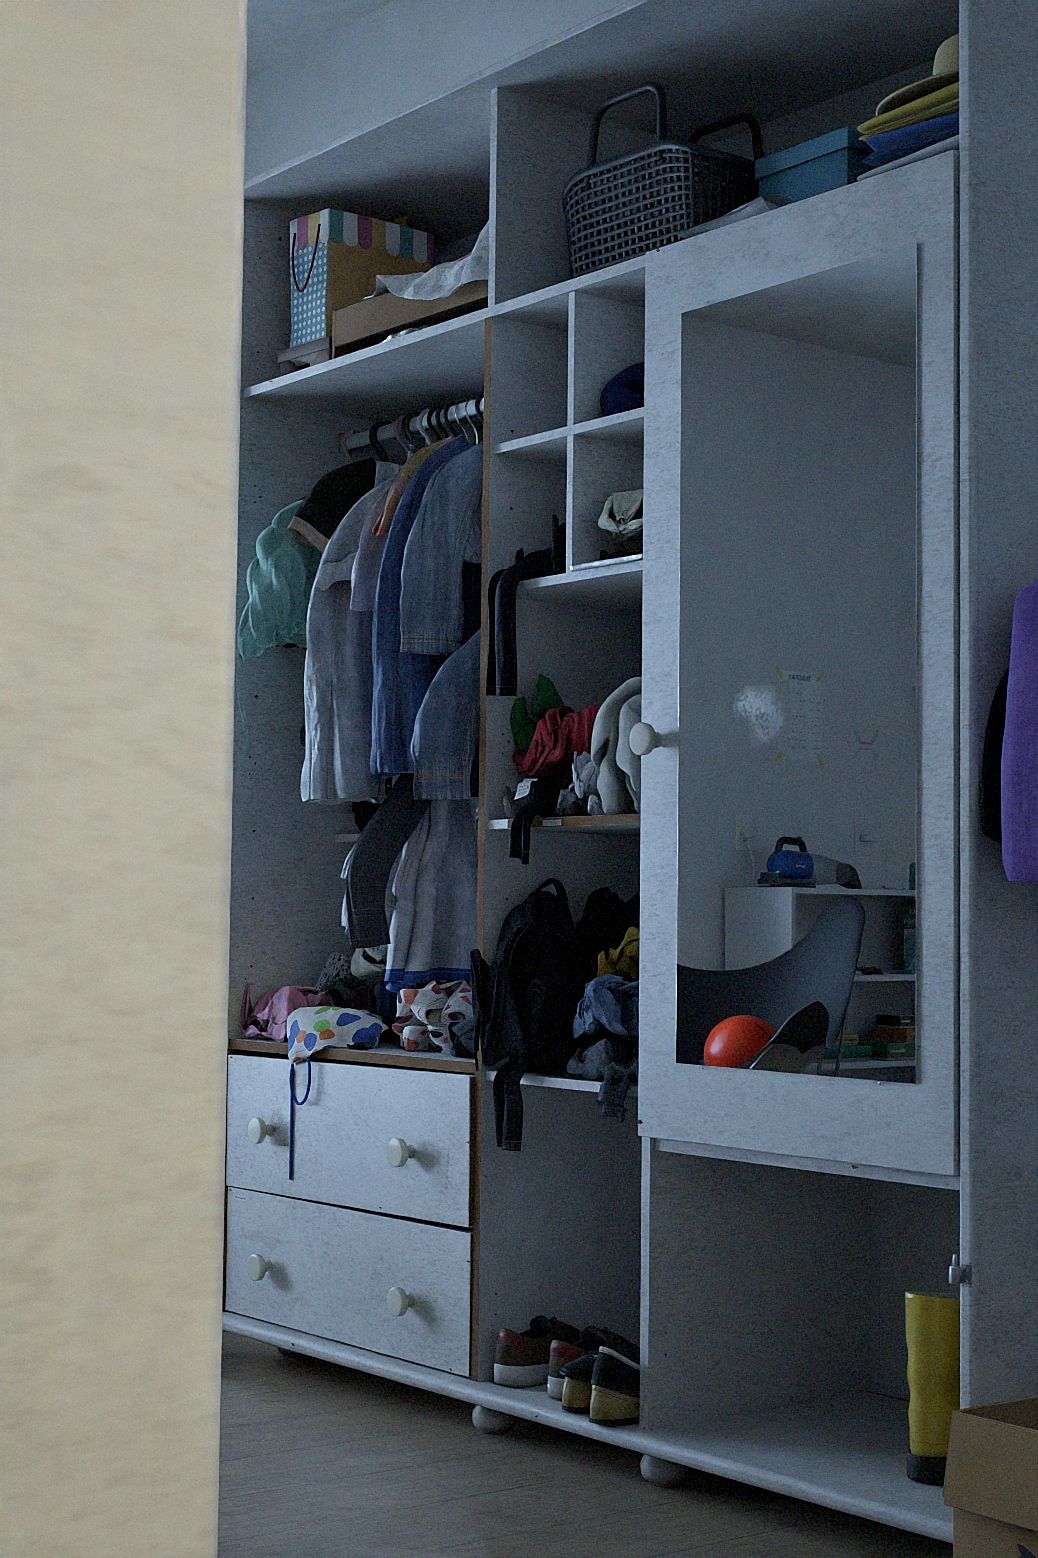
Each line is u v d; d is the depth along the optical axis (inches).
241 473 170.51
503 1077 140.68
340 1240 154.70
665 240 138.29
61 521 9.93
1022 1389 112.88
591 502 140.65
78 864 9.91
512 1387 140.73
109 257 10.14
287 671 172.27
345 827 174.91
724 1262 133.83
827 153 131.38
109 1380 9.90
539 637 147.84
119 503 10.11
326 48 199.26
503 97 147.92
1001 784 110.42
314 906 172.86
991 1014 112.65
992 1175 112.18
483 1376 142.50
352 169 164.36
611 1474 132.10
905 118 124.61
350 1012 159.62
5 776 9.72
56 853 9.85
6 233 9.83
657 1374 130.26
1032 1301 113.63
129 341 10.18
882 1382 140.08
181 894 10.22
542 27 174.90
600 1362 130.13
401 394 169.06
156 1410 10.03
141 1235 10.03
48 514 9.90
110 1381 9.90
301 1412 147.53
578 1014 137.11
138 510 10.17
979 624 113.35
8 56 9.87
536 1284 145.41
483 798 144.68
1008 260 115.95
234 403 10.52
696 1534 119.46
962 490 113.80
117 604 10.09
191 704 10.30
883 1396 139.37
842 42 139.48
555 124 150.56
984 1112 112.02
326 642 157.52
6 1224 9.63
